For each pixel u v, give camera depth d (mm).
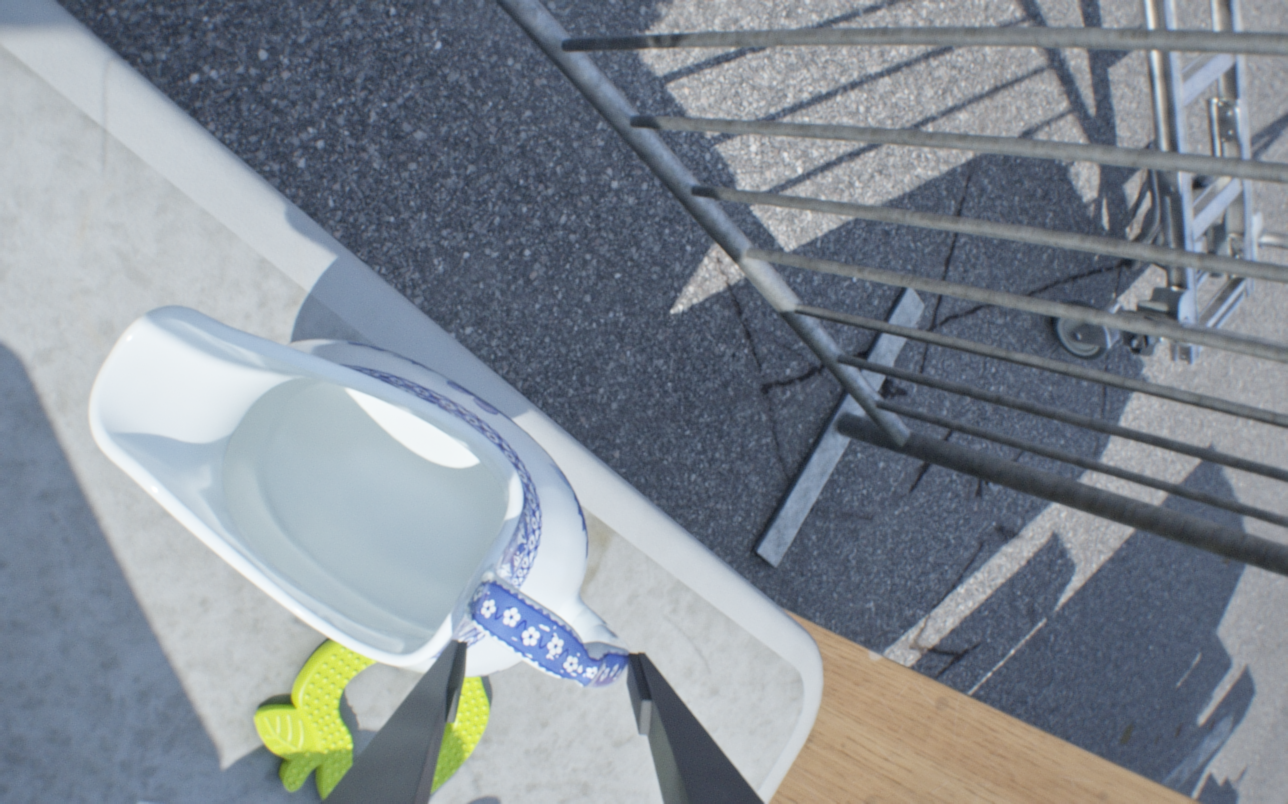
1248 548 1230
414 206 1201
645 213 1406
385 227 1184
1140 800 629
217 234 345
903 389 1835
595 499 472
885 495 1869
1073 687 2565
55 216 311
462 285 1262
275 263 360
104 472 338
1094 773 656
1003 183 1898
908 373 1394
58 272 316
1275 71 2618
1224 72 1877
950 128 1768
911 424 1872
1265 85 2589
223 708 382
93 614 344
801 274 1615
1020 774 685
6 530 321
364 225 1168
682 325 1489
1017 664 2337
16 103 296
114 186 321
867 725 771
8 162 299
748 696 568
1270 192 2736
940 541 2015
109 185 320
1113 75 2074
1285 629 3731
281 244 360
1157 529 1323
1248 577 3278
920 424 1889
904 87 1673
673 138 1408
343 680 402
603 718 504
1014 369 2050
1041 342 2094
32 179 304
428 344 405
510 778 476
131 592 351
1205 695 3273
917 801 717
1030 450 1369
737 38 912
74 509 334
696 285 1489
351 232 1160
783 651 578
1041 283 2049
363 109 1136
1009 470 1493
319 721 398
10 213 303
